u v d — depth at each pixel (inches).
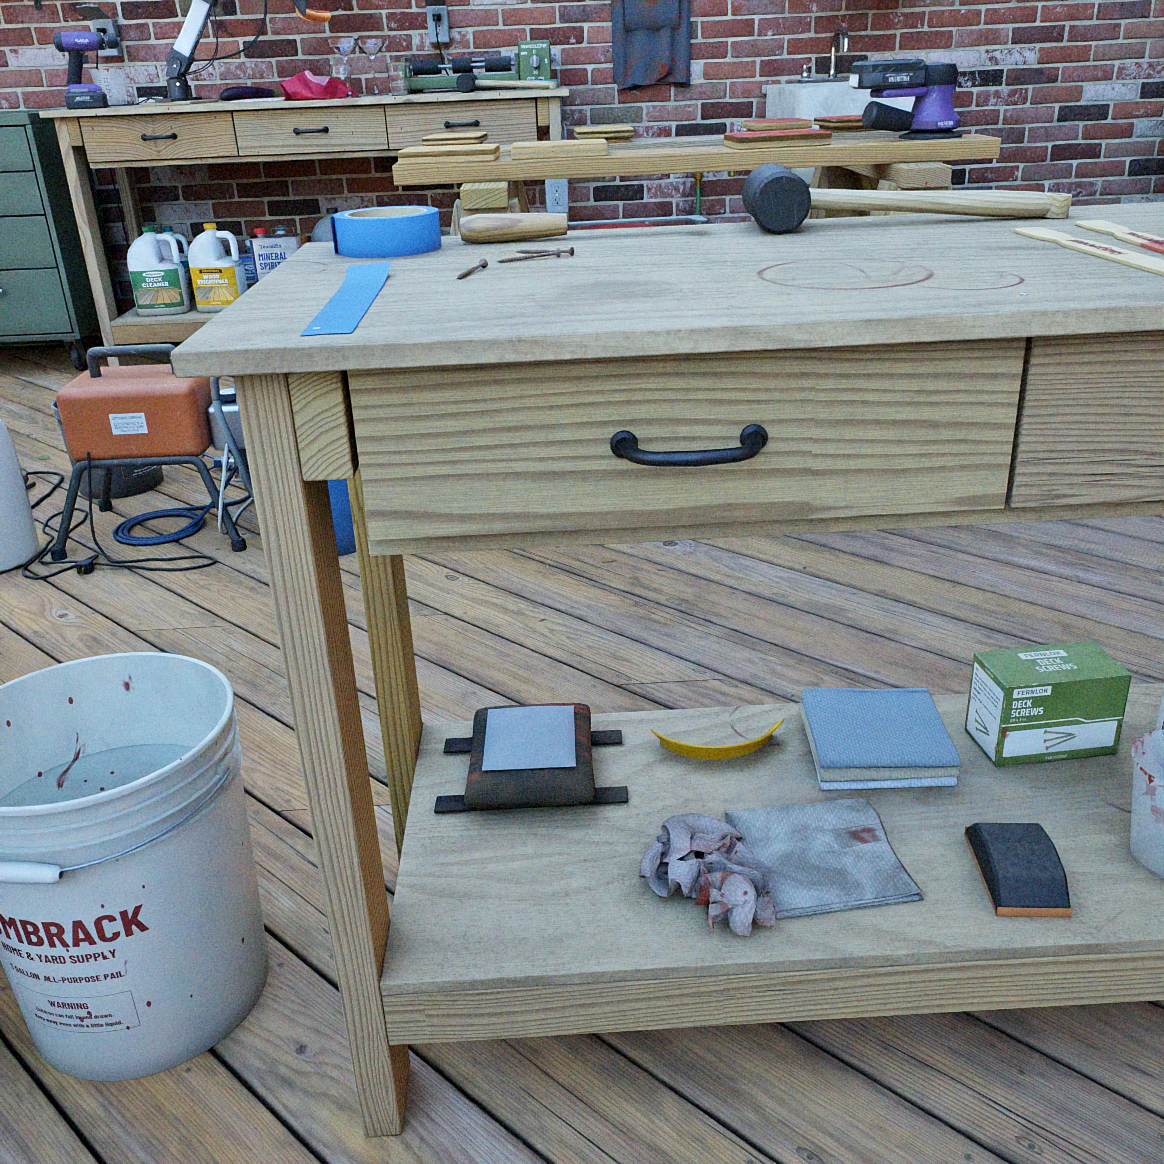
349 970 40.32
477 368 31.29
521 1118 44.50
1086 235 40.84
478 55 163.94
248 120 143.60
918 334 30.18
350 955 40.03
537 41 150.21
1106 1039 46.92
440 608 86.51
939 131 88.22
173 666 50.53
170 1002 46.05
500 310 32.82
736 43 164.61
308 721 35.89
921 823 47.81
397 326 31.36
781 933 42.19
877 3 163.15
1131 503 34.67
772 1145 42.97
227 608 88.09
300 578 33.77
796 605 84.53
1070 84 168.97
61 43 141.25
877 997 41.88
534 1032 41.95
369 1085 42.76
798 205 43.55
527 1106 45.00
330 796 37.13
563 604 86.29
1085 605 82.69
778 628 81.31
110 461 96.79
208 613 87.34
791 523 34.50
